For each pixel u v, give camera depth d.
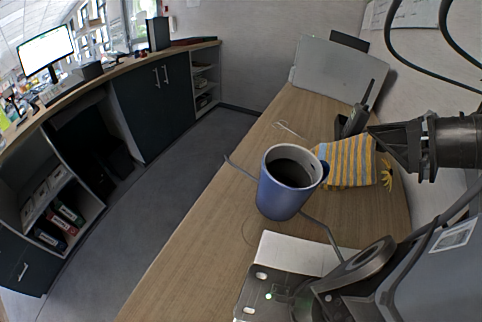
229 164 0.319
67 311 0.406
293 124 0.433
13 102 0.306
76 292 0.549
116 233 0.962
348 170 0.248
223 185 0.284
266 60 1.583
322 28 1.111
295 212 0.221
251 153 0.343
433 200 0.181
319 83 0.578
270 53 1.510
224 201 0.262
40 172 0.658
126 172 1.312
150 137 1.289
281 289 0.148
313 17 1.071
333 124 0.455
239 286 0.173
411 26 0.247
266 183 0.193
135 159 1.413
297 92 0.607
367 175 0.213
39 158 0.673
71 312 0.419
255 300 0.145
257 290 0.154
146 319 0.124
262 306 0.140
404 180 0.302
